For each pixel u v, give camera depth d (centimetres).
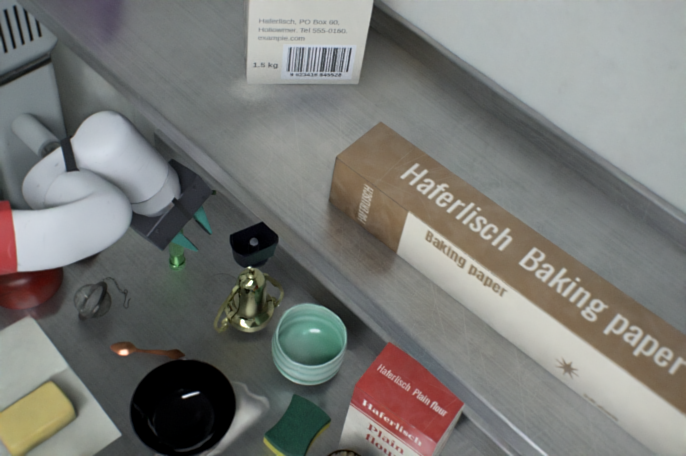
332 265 85.9
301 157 93.9
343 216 89.6
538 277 78.9
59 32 103.1
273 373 140.3
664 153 88.4
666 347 76.0
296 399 135.0
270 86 99.8
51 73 165.0
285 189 90.9
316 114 98.0
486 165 96.1
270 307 142.9
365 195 85.4
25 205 182.6
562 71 91.9
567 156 95.9
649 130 88.2
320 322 143.1
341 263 86.0
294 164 93.1
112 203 100.2
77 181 101.6
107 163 104.1
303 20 93.3
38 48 153.1
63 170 103.3
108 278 147.6
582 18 86.9
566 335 76.6
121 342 140.2
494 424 79.5
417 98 101.3
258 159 93.0
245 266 128.9
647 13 81.7
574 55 89.8
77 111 196.0
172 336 142.3
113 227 101.0
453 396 117.9
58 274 143.5
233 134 94.8
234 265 151.9
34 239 94.9
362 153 85.7
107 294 141.2
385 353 120.6
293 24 93.6
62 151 104.8
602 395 77.9
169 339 141.9
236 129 95.2
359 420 122.9
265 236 132.2
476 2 95.4
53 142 163.1
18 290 138.9
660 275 89.5
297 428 132.2
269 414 136.0
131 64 99.4
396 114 99.4
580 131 94.4
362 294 84.4
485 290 80.8
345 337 136.6
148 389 130.4
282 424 132.3
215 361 140.4
